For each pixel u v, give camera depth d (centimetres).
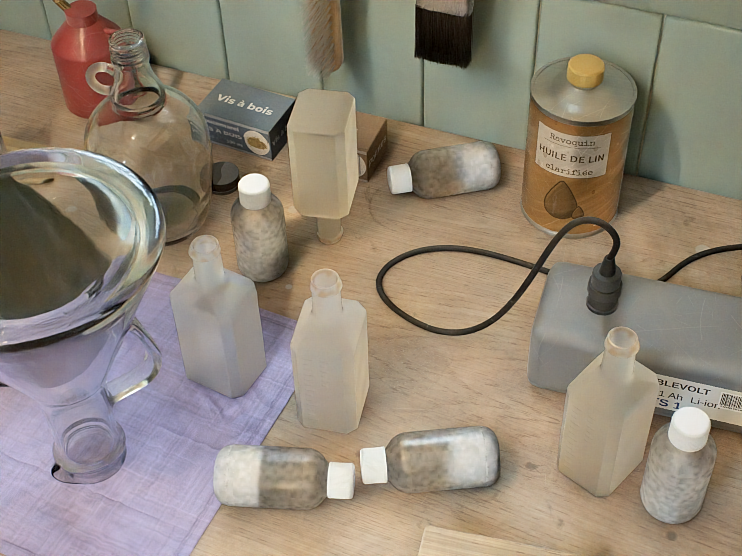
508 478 97.0
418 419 101.2
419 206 118.7
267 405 102.4
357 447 99.4
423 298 110.4
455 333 106.3
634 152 119.8
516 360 105.2
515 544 87.8
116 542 93.8
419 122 127.7
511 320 108.4
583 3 110.4
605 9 109.9
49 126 128.5
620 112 105.7
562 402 102.0
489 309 109.3
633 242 114.6
